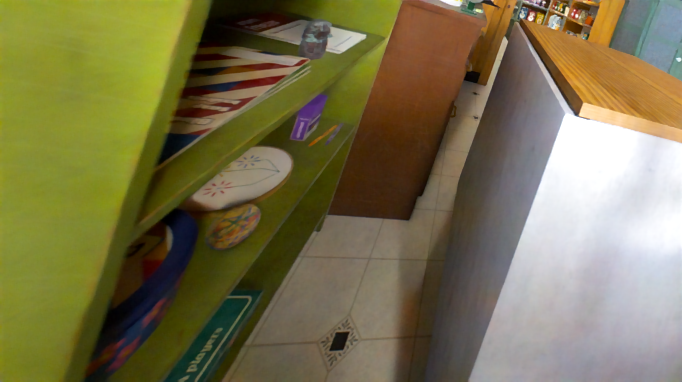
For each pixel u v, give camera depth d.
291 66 0.416
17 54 0.147
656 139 0.362
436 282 0.720
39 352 0.164
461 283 0.523
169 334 0.301
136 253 0.302
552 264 0.348
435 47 0.816
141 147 0.167
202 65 0.349
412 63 0.803
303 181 0.526
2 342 0.159
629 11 2.299
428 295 0.686
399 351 0.573
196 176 0.229
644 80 0.657
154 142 0.174
